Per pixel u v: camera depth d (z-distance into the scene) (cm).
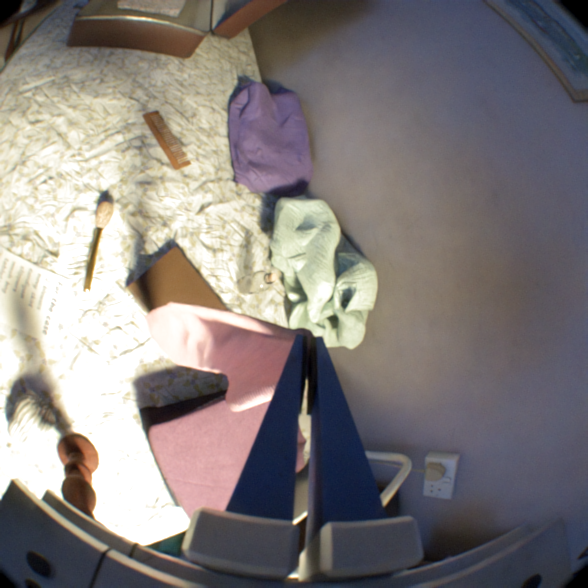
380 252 55.7
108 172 35.3
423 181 45.4
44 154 25.5
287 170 58.9
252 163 54.2
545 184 26.8
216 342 19.6
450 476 43.2
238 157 52.8
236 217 54.0
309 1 48.6
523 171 29.6
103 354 32.8
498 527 31.9
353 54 47.2
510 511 30.8
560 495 20.2
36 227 26.0
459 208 41.2
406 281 52.2
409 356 53.7
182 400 40.7
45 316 26.6
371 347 60.8
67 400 26.9
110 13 25.3
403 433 56.0
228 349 18.5
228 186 53.6
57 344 27.5
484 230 38.4
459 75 31.6
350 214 59.6
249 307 53.4
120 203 37.0
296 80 62.5
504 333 37.7
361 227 58.1
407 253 51.1
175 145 45.2
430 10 26.6
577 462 19.7
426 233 47.3
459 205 41.1
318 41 52.8
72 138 29.4
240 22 37.5
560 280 27.9
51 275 27.8
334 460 5.2
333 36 48.9
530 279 32.8
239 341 17.2
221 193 52.1
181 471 30.3
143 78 38.9
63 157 28.6
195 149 48.5
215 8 40.2
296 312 58.4
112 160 35.7
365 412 64.1
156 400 37.5
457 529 41.7
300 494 49.7
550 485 24.0
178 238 44.4
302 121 58.5
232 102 53.6
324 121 59.3
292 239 51.6
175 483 29.4
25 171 23.2
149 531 28.7
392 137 47.7
